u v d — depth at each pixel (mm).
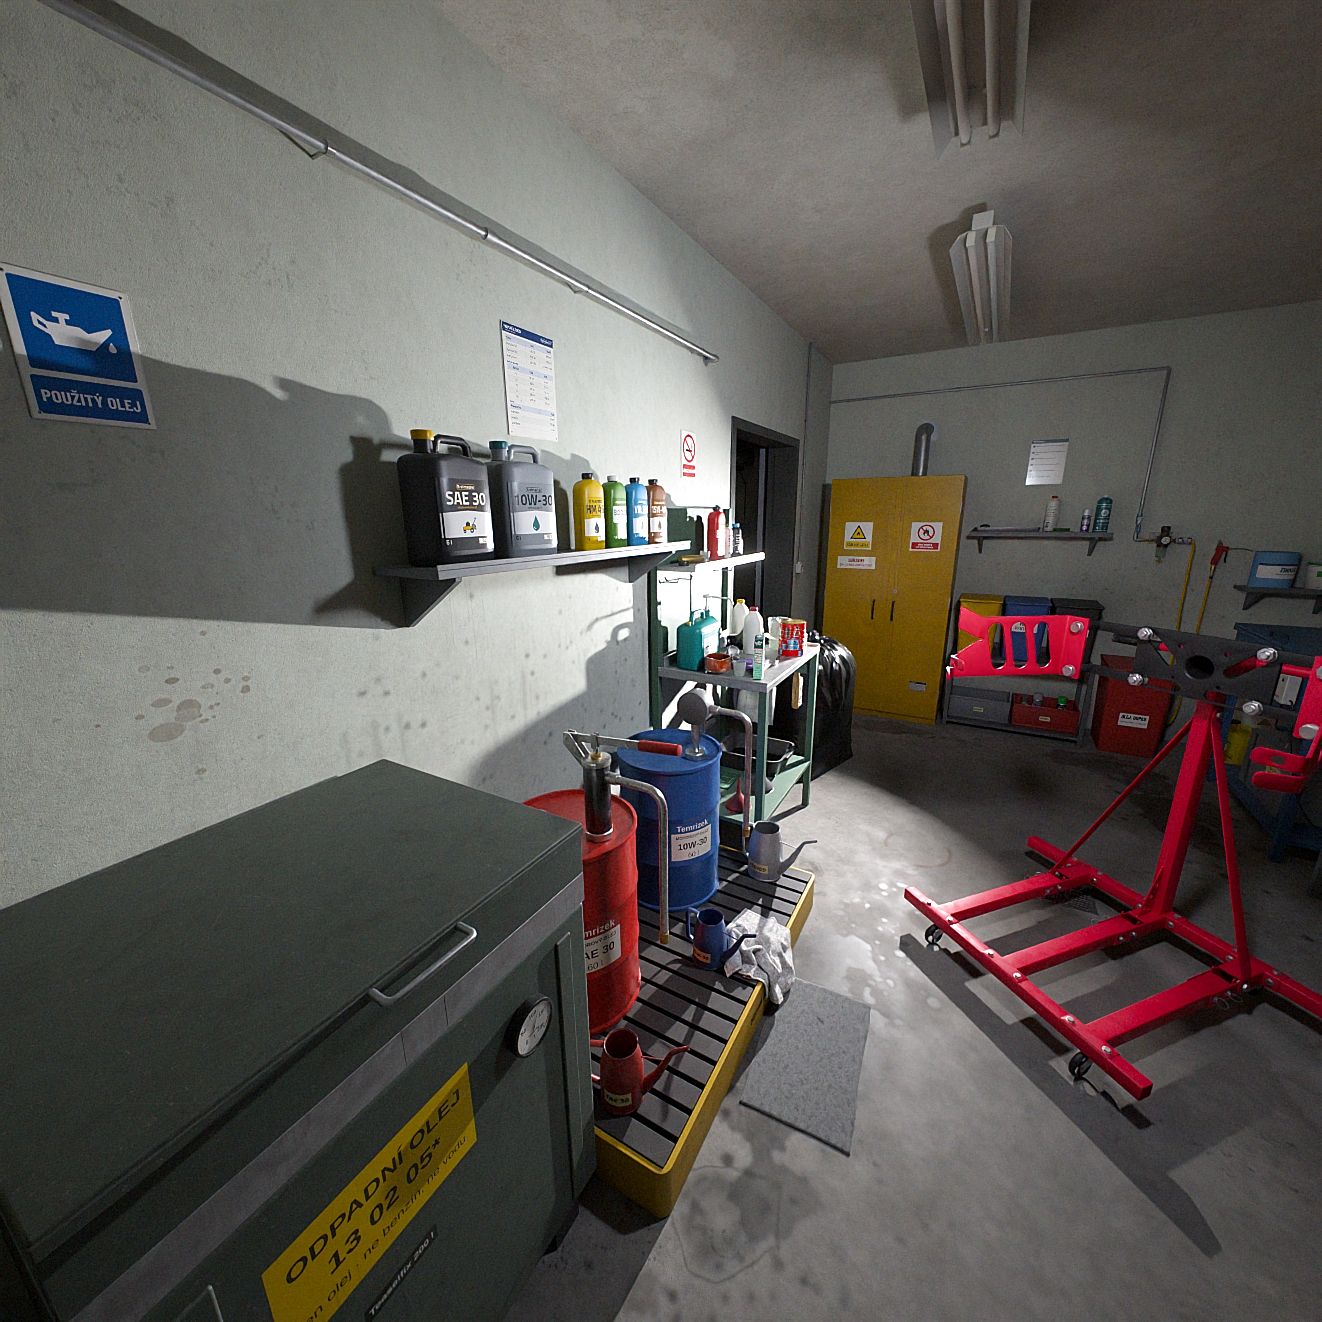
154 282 945
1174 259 2658
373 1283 792
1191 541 3558
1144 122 1715
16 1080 602
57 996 707
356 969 745
